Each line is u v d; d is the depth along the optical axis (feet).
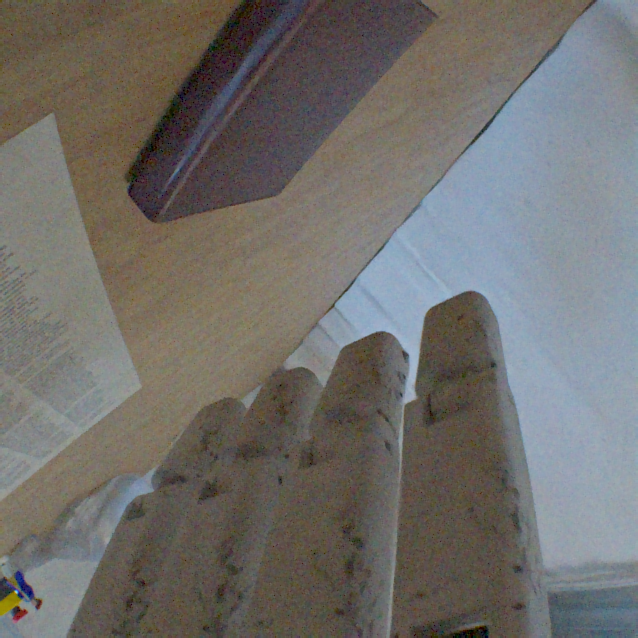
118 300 0.862
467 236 2.271
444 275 2.494
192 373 1.844
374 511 0.229
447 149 1.788
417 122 1.259
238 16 0.479
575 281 2.016
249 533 0.252
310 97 0.585
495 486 0.185
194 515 0.271
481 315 0.314
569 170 1.802
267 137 0.603
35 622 2.786
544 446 2.635
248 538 0.249
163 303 1.045
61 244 0.588
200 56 0.495
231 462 0.329
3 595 2.422
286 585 0.196
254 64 0.477
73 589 3.014
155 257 0.838
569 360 2.213
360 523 0.215
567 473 2.611
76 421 1.230
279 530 0.227
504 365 0.294
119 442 1.878
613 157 1.651
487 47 1.108
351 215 1.610
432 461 0.214
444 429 0.226
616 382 2.133
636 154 1.596
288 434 0.329
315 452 0.274
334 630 0.168
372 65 0.615
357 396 0.296
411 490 0.206
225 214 0.910
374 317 3.110
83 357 0.937
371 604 0.192
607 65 1.444
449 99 1.275
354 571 0.194
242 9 0.473
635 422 2.141
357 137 1.056
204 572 0.226
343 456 0.249
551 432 2.562
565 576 3.129
